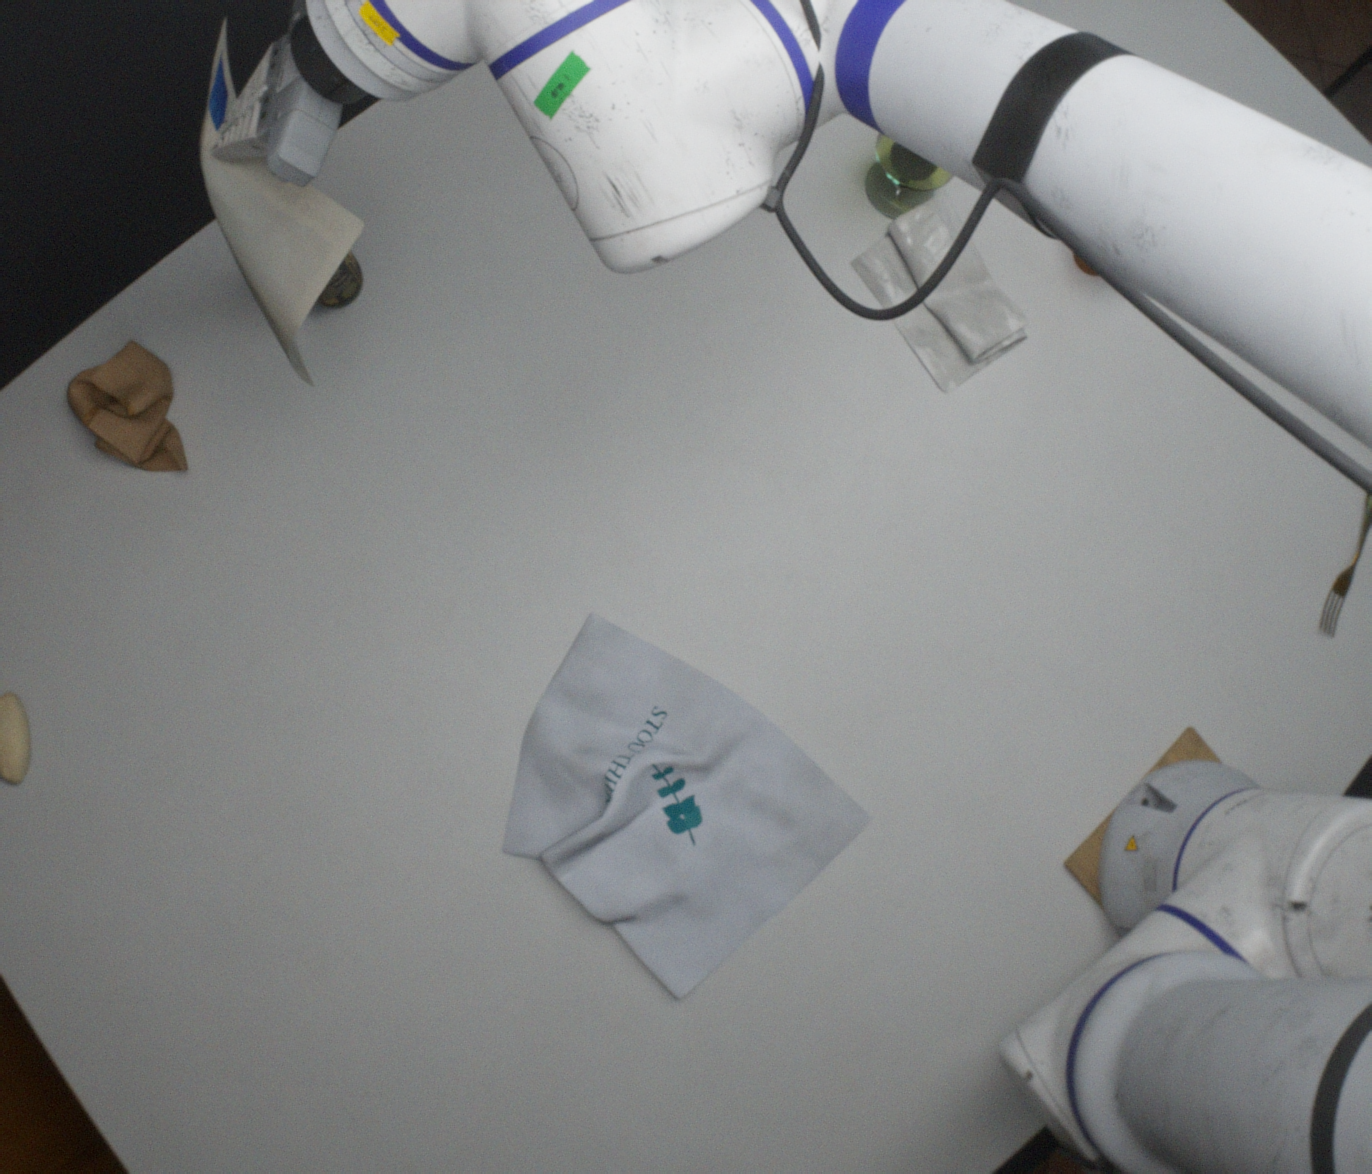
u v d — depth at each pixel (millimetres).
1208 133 308
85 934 805
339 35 482
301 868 831
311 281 659
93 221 932
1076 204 353
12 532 953
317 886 825
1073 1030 519
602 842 819
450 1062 762
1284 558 884
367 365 1002
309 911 816
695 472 951
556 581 920
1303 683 837
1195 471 923
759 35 458
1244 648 855
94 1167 1142
